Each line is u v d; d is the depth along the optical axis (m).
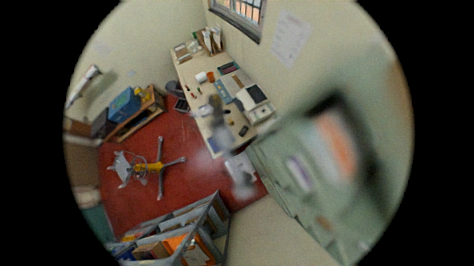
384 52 0.106
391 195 0.107
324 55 0.297
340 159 0.172
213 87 0.944
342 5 0.125
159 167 1.397
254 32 0.587
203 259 0.506
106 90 0.958
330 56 0.278
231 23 0.664
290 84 0.568
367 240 0.083
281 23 0.358
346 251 0.154
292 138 0.257
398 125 0.051
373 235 0.080
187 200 1.396
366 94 0.064
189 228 0.606
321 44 0.280
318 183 0.226
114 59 0.753
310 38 0.302
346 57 0.071
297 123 0.268
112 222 1.138
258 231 0.769
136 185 1.419
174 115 1.762
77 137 1.130
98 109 1.039
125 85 1.152
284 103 0.722
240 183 0.309
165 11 0.694
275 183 0.716
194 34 1.129
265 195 1.415
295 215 0.670
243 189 0.334
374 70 0.071
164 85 1.668
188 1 0.716
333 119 0.192
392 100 0.053
